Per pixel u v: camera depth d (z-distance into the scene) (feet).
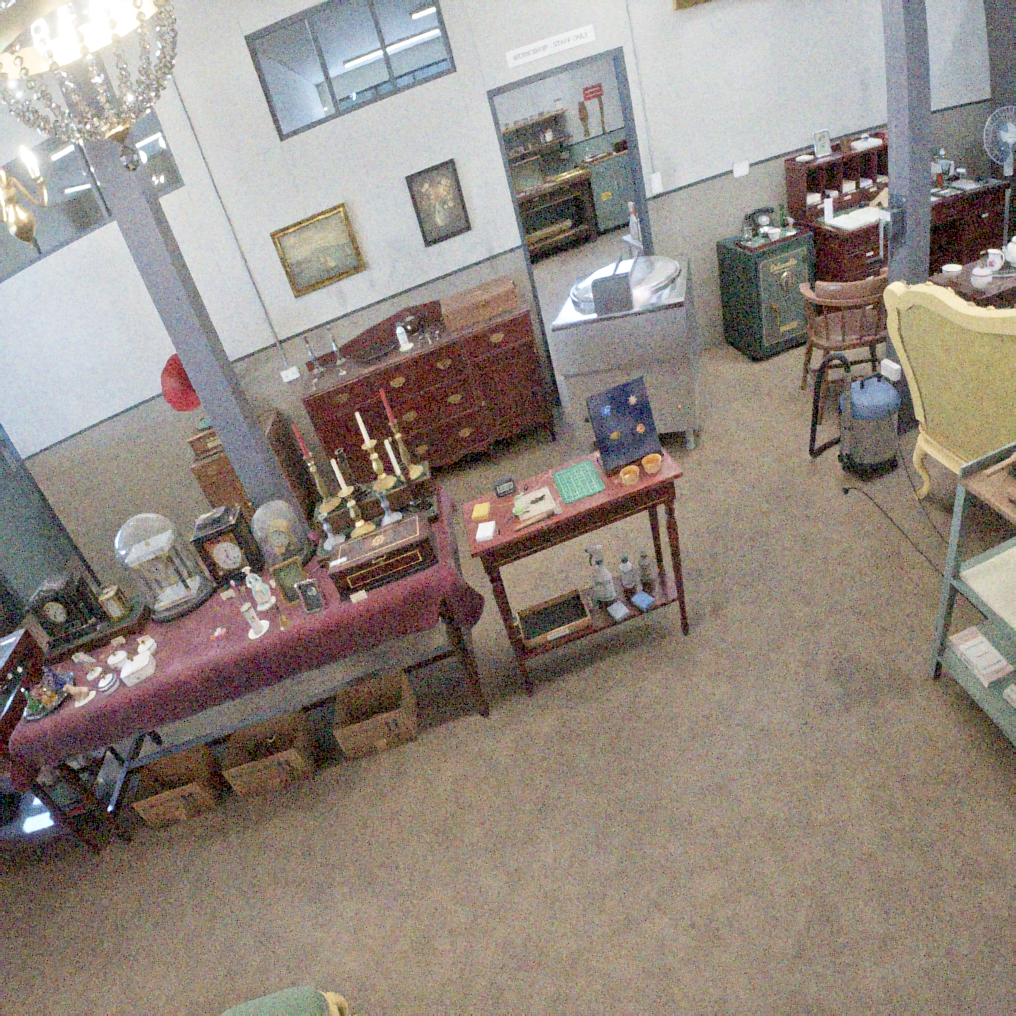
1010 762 6.041
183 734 10.589
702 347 16.069
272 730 9.386
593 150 28.295
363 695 9.381
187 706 7.693
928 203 8.963
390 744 8.964
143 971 7.194
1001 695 6.233
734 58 12.925
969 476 5.763
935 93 13.857
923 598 8.097
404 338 13.506
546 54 12.341
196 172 12.179
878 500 9.841
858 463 10.234
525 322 13.222
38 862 9.092
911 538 8.986
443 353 13.216
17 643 8.531
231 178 12.372
